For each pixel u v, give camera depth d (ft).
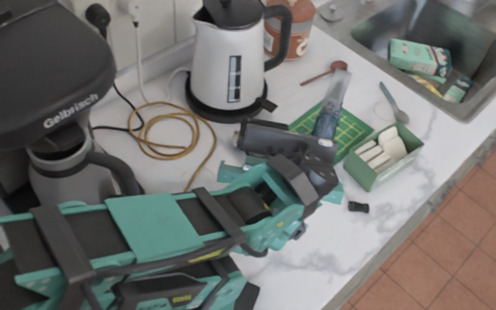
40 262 1.046
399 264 5.791
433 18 4.414
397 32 4.629
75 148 2.373
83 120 1.821
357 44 3.718
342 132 3.076
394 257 5.849
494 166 6.989
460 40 4.312
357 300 5.443
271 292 2.336
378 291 5.537
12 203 2.399
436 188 2.852
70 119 1.661
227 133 2.996
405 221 2.678
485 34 4.106
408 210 2.729
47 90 1.599
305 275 2.411
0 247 3.310
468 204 6.483
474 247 6.038
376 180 2.686
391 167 2.695
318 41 3.710
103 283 1.176
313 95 3.295
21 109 1.532
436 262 5.851
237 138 2.845
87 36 1.806
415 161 2.980
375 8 4.089
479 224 6.280
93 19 2.400
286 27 2.923
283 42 3.025
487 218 6.355
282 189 1.733
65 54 1.727
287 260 2.457
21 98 1.564
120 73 3.038
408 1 4.383
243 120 2.788
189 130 2.985
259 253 1.653
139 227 1.292
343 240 2.563
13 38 1.765
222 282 1.762
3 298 1.117
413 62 4.115
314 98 3.276
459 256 5.933
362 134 3.080
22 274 0.998
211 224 1.490
